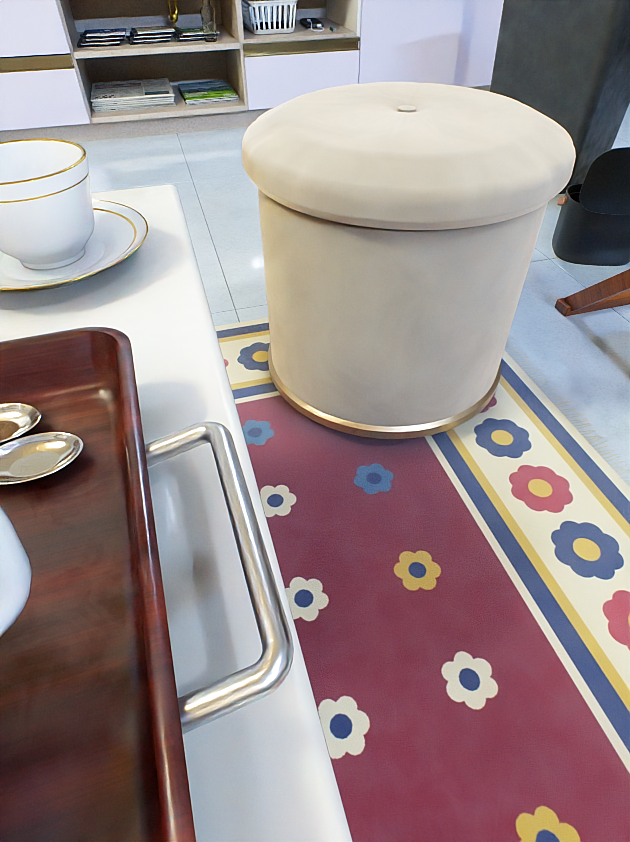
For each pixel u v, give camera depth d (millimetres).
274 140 656
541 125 664
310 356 793
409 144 607
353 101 729
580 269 1295
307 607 672
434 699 593
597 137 1552
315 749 165
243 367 1022
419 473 829
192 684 179
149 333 326
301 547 735
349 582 696
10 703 169
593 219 1225
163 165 1832
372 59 2065
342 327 723
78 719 165
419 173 576
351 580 698
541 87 1517
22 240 339
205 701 141
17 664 177
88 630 185
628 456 858
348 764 549
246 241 1415
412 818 517
